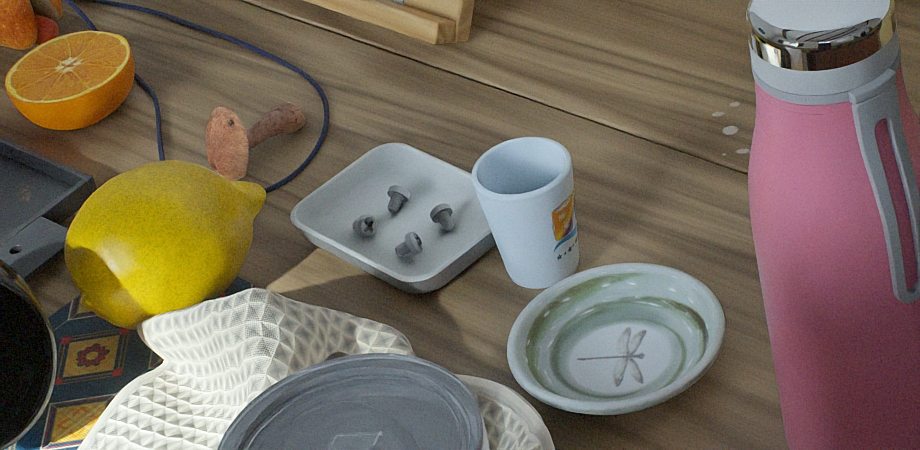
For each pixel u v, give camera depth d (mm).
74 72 1248
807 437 919
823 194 834
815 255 850
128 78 1245
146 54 1309
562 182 1036
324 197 1144
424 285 1074
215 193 1081
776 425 968
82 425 1059
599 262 1078
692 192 1105
